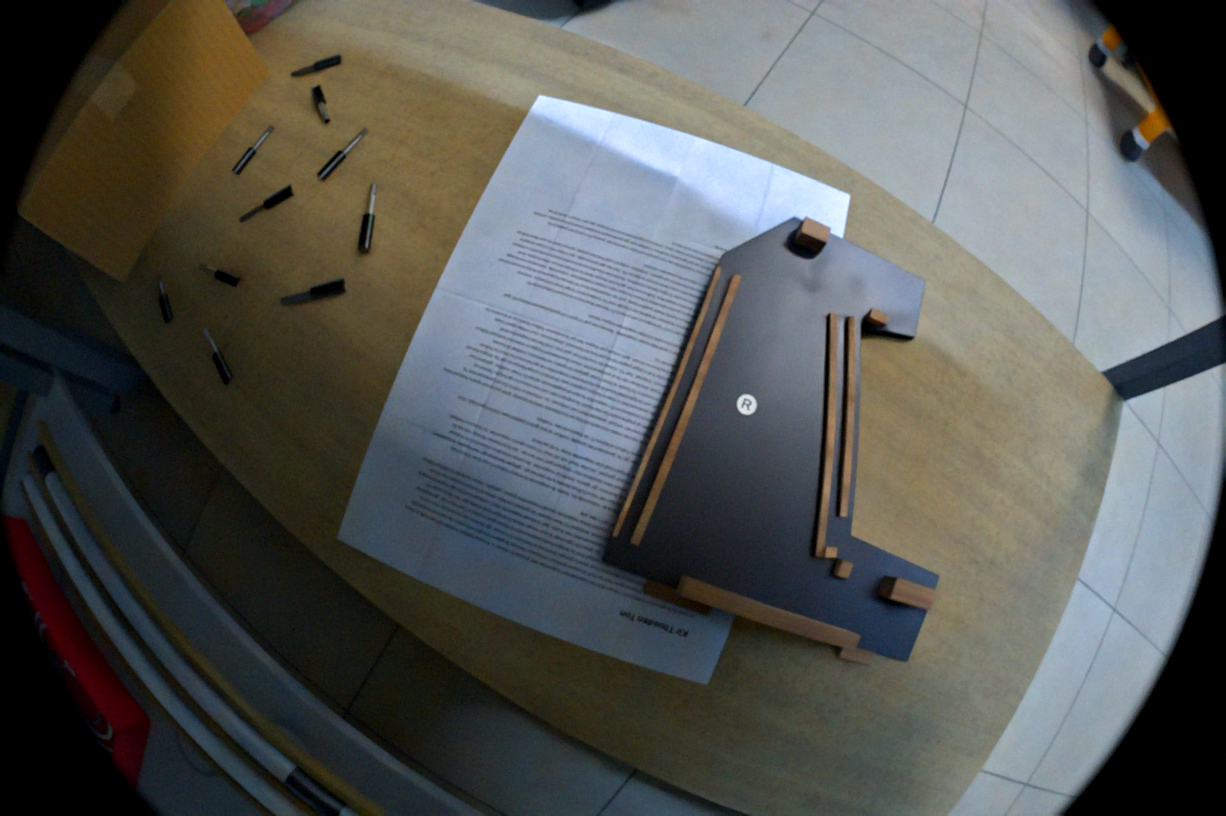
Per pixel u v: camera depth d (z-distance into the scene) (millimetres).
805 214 452
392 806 359
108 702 316
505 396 418
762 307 423
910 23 754
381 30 510
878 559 382
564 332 429
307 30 519
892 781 345
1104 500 568
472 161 464
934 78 720
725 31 725
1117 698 489
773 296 425
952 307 436
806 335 419
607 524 398
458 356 425
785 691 369
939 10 773
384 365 424
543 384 420
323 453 408
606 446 410
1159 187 710
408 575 389
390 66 495
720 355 415
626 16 730
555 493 403
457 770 509
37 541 395
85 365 475
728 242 445
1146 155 730
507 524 398
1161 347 348
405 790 364
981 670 365
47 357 400
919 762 348
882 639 368
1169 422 591
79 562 380
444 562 391
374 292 437
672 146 466
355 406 416
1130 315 633
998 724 350
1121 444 585
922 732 355
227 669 382
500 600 386
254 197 462
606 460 408
